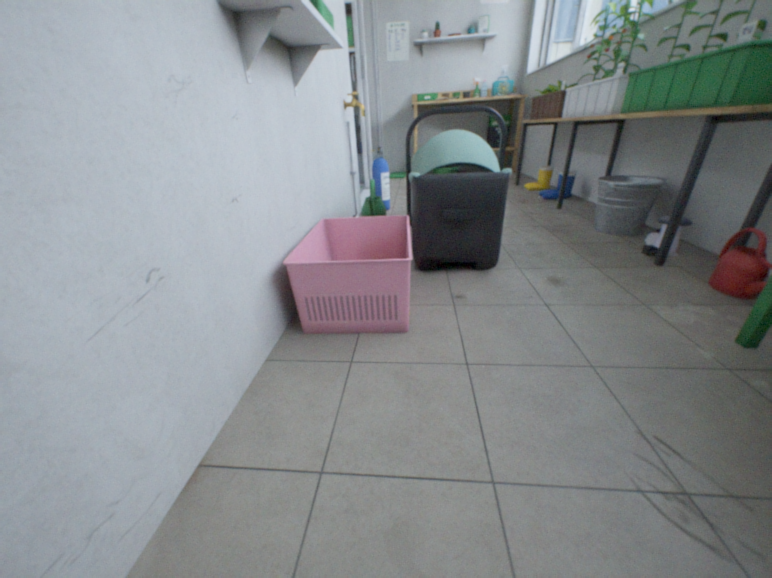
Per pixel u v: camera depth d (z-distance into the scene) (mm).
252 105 796
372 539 466
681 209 1144
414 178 1159
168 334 521
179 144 548
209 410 623
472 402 686
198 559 456
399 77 3791
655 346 818
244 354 752
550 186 2855
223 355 670
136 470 460
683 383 702
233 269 708
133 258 457
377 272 839
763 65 951
